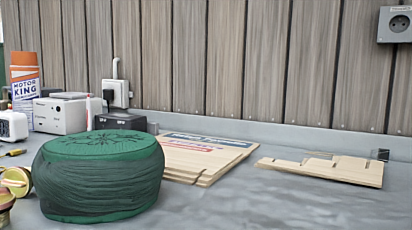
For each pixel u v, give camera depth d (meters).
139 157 0.481
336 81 0.851
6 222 0.450
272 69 0.918
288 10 0.879
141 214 0.488
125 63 1.156
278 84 0.916
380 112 0.811
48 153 0.464
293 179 0.650
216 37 0.984
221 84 0.996
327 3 0.834
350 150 0.839
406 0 0.759
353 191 0.597
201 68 1.020
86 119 1.021
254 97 0.953
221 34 0.975
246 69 0.953
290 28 0.888
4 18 1.423
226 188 0.594
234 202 0.536
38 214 0.484
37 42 1.349
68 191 0.442
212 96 1.015
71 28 1.252
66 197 0.445
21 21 1.376
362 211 0.516
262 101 0.943
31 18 1.346
